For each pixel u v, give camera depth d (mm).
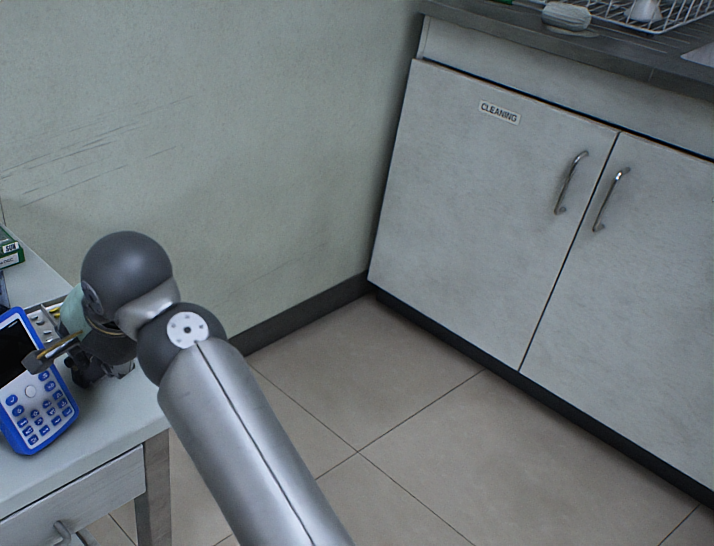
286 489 507
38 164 1327
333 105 1727
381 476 1761
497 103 1617
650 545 1617
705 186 1358
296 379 2015
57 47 1226
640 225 1481
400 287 2086
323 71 1643
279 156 1710
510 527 1652
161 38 1339
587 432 1868
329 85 1681
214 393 536
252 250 1841
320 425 1886
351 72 1702
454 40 1655
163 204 1569
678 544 1619
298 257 1978
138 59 1334
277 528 497
